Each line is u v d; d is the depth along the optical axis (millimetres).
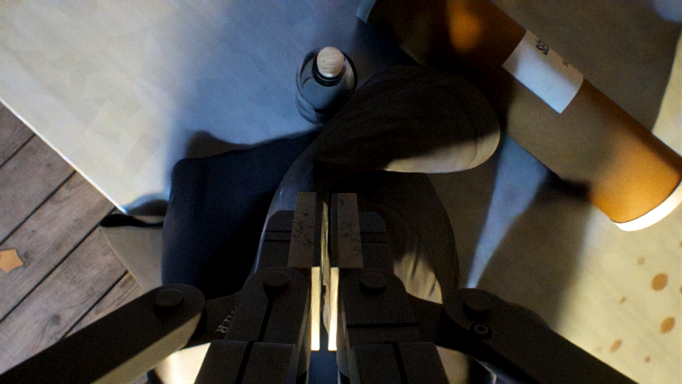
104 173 371
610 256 403
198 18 380
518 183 398
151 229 366
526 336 85
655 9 414
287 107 384
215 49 381
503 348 82
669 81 413
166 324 85
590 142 341
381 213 175
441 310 98
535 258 398
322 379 369
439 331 93
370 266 110
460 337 87
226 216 366
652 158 342
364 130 176
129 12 376
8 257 1323
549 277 398
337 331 102
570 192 402
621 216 364
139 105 374
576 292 400
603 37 409
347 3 391
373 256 114
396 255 175
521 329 86
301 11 388
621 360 401
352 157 154
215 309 96
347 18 391
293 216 129
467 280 392
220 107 380
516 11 403
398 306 91
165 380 89
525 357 81
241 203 372
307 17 388
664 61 413
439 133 188
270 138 382
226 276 344
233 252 356
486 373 90
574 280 400
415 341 83
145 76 376
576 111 339
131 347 80
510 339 84
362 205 171
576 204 402
